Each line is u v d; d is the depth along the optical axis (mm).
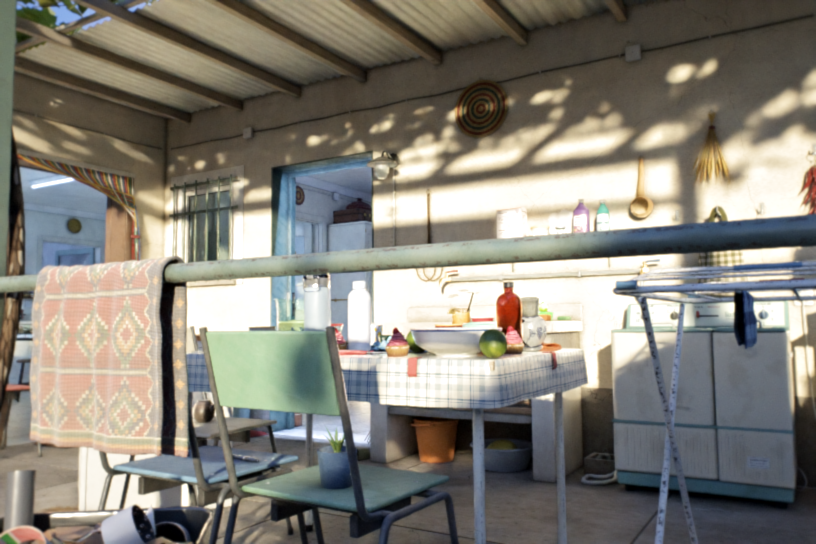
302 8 3950
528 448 3753
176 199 5872
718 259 3511
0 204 1904
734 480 3036
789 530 2666
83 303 1583
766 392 2993
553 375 1961
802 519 2811
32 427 1666
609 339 3884
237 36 4327
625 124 3916
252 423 2620
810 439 3345
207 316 5591
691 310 3538
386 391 1748
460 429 4334
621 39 3960
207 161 5712
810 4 3468
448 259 1105
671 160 3771
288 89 5089
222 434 1564
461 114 4463
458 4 3896
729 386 3071
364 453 4108
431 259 1121
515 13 4024
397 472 1737
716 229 899
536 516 2888
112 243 5664
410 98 4695
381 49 4546
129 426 1455
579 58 4085
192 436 1630
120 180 5546
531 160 4202
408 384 1719
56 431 1587
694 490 3127
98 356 1534
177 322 1490
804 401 3369
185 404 1469
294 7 3917
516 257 1047
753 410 3015
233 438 2694
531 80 4237
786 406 2950
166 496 2973
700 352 3143
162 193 5941
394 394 1736
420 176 4612
